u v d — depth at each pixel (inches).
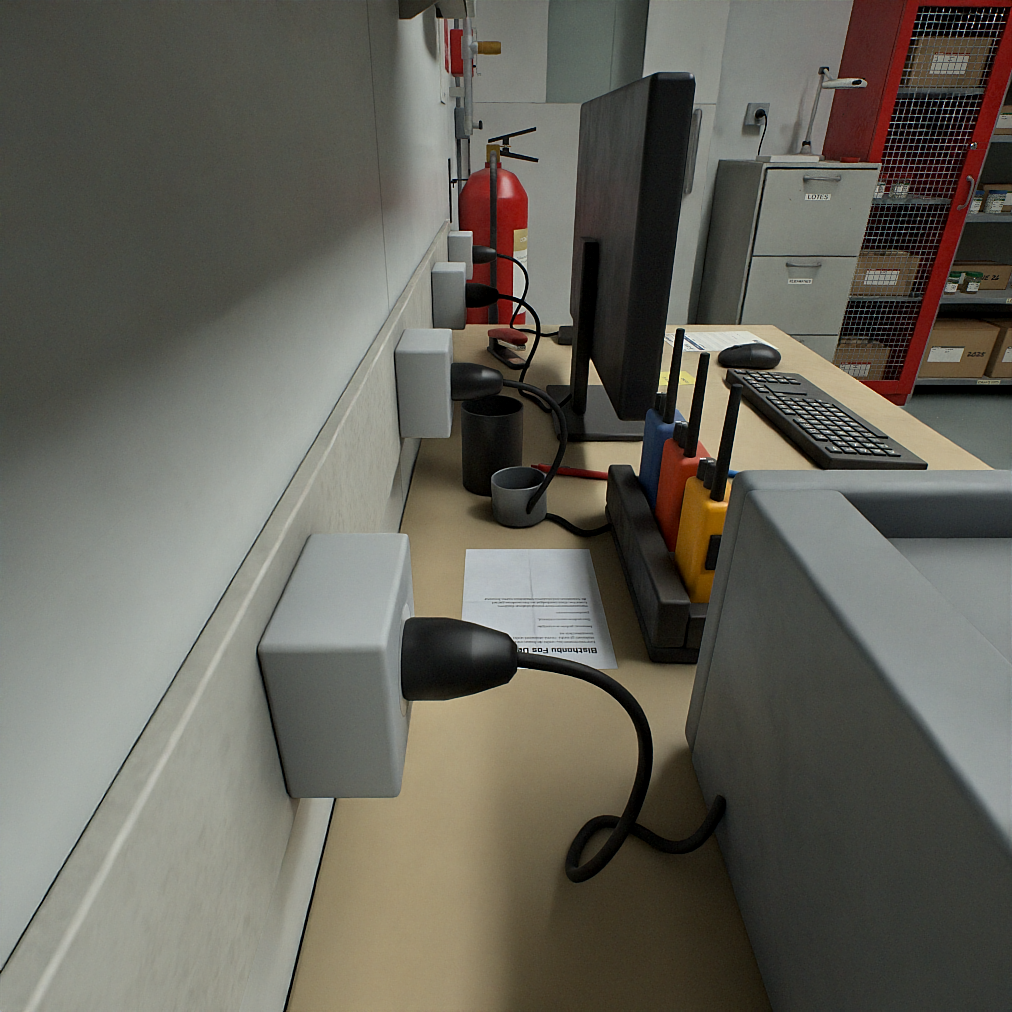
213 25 9.63
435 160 48.04
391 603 10.66
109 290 7.00
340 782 11.07
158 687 8.03
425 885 14.81
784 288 110.68
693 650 20.88
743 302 112.18
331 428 15.19
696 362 50.27
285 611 10.43
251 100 11.15
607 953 13.59
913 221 124.21
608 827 15.99
